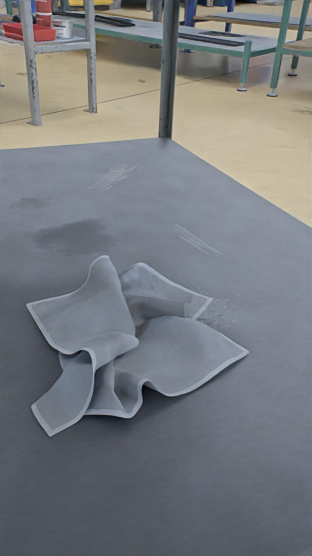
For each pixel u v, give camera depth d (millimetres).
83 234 782
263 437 462
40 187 931
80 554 369
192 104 2679
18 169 1001
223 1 7607
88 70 2343
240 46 3046
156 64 3595
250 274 704
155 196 923
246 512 401
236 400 499
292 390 515
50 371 521
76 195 909
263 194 1677
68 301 611
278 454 448
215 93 2919
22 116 2312
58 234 778
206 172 1042
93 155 1096
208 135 2221
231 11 4356
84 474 421
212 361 532
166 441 453
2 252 722
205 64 3683
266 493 416
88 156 1089
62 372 520
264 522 395
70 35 2254
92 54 2306
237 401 498
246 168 1884
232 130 2302
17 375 514
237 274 702
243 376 528
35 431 456
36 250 732
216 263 726
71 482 415
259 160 1967
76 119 2327
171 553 372
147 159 1093
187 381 515
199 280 684
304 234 818
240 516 398
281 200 1640
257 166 1908
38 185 938
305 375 535
